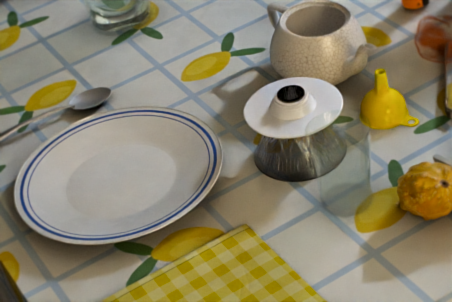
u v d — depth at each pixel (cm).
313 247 112.8
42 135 137.9
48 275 116.4
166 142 130.4
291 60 132.3
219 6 156.6
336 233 113.9
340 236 113.4
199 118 135.0
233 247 114.2
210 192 122.9
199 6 157.6
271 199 120.1
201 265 112.8
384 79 124.8
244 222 117.8
